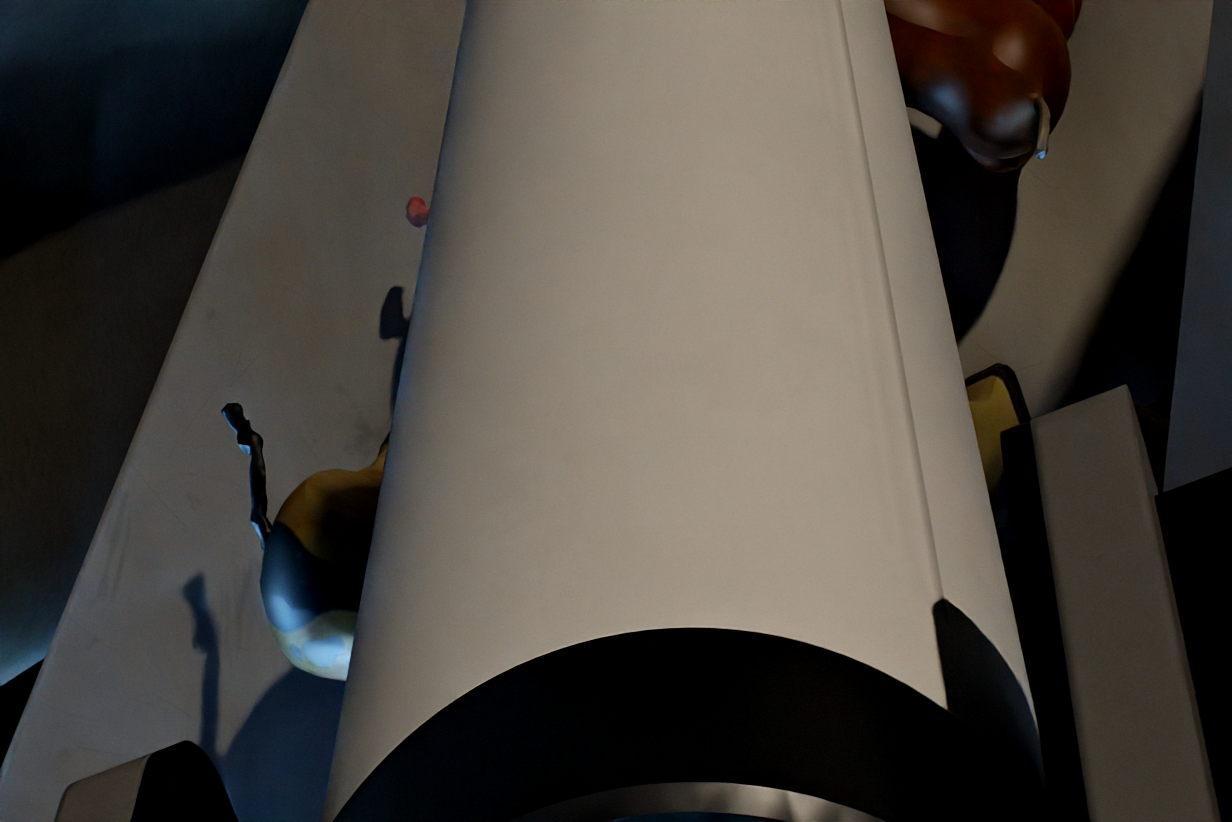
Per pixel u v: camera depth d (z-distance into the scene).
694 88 0.220
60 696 0.661
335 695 0.635
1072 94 0.551
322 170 0.612
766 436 0.170
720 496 0.162
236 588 0.639
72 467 1.134
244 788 0.648
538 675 0.145
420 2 0.597
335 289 0.616
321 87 0.609
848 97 0.233
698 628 0.146
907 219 0.222
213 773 0.167
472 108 0.244
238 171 1.256
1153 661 0.134
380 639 0.170
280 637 0.569
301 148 0.613
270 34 1.264
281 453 0.629
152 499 0.643
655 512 0.161
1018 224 0.560
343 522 0.561
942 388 0.197
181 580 0.644
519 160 0.219
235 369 0.629
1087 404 0.153
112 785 0.162
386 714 0.159
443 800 0.140
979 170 0.561
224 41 1.226
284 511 0.569
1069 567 0.142
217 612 0.642
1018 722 0.163
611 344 0.181
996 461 0.543
